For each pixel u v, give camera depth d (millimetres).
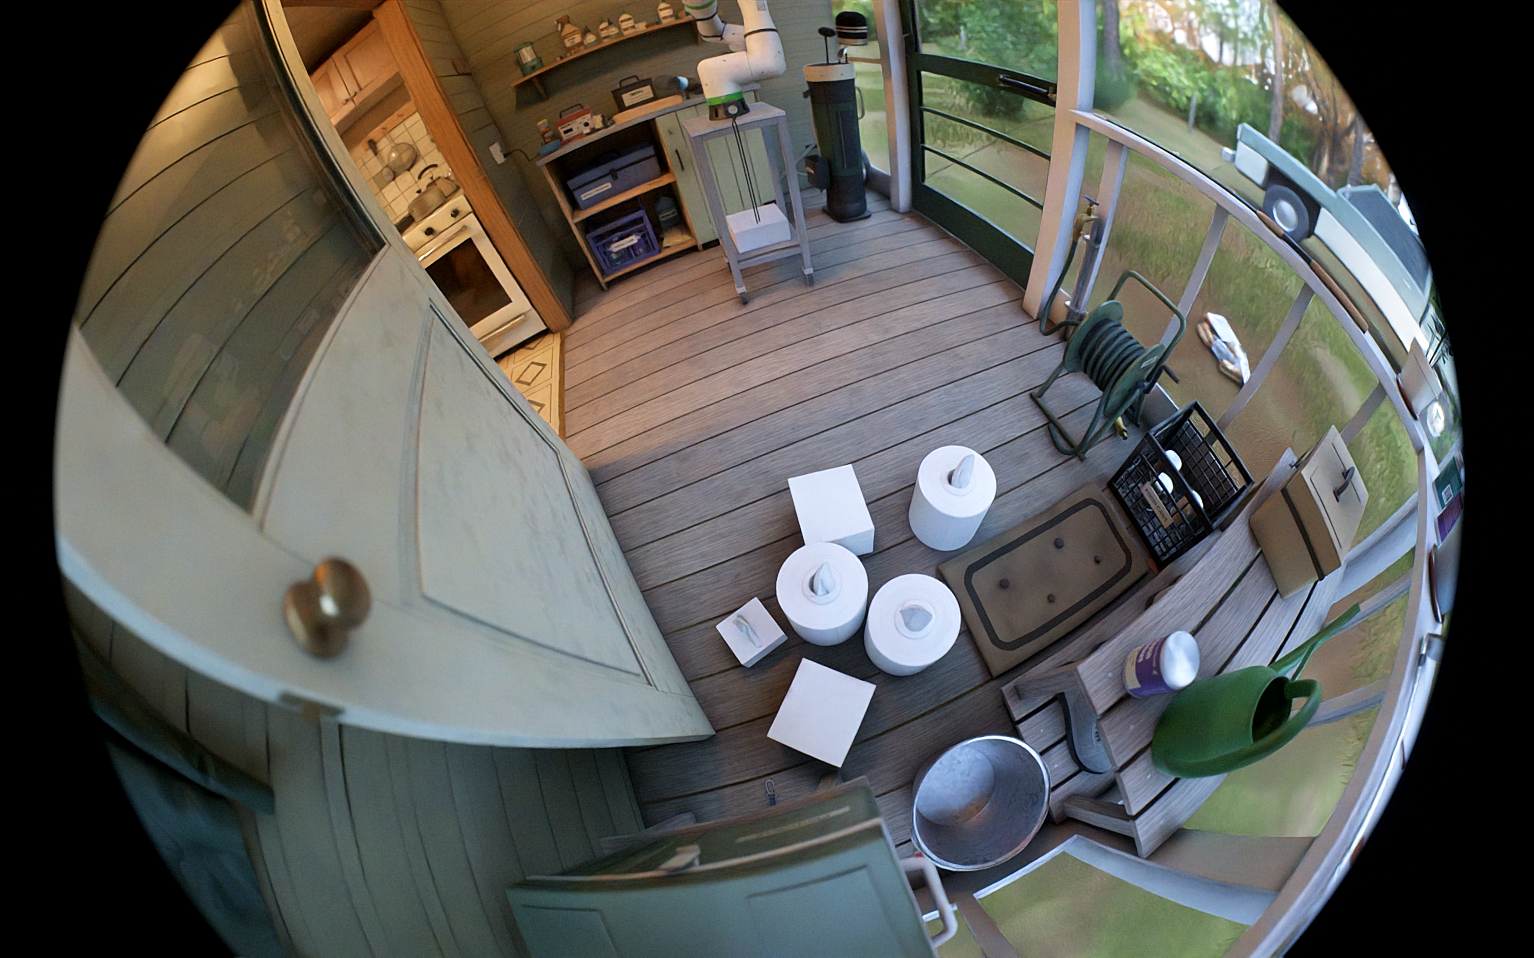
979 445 1219
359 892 156
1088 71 560
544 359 1927
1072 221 1054
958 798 752
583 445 1549
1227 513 643
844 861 286
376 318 447
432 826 339
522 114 1467
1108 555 933
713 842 472
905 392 1376
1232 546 477
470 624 401
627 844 569
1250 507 491
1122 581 884
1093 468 1089
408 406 476
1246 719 219
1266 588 404
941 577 1049
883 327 1555
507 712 353
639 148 1655
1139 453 873
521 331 1950
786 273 1863
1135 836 317
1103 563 927
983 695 872
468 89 1101
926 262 1741
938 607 825
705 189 1564
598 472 1464
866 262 1807
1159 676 369
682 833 573
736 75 1024
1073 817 568
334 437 288
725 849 415
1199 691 349
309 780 201
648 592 1195
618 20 1204
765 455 1356
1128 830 368
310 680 151
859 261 1820
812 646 1032
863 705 799
